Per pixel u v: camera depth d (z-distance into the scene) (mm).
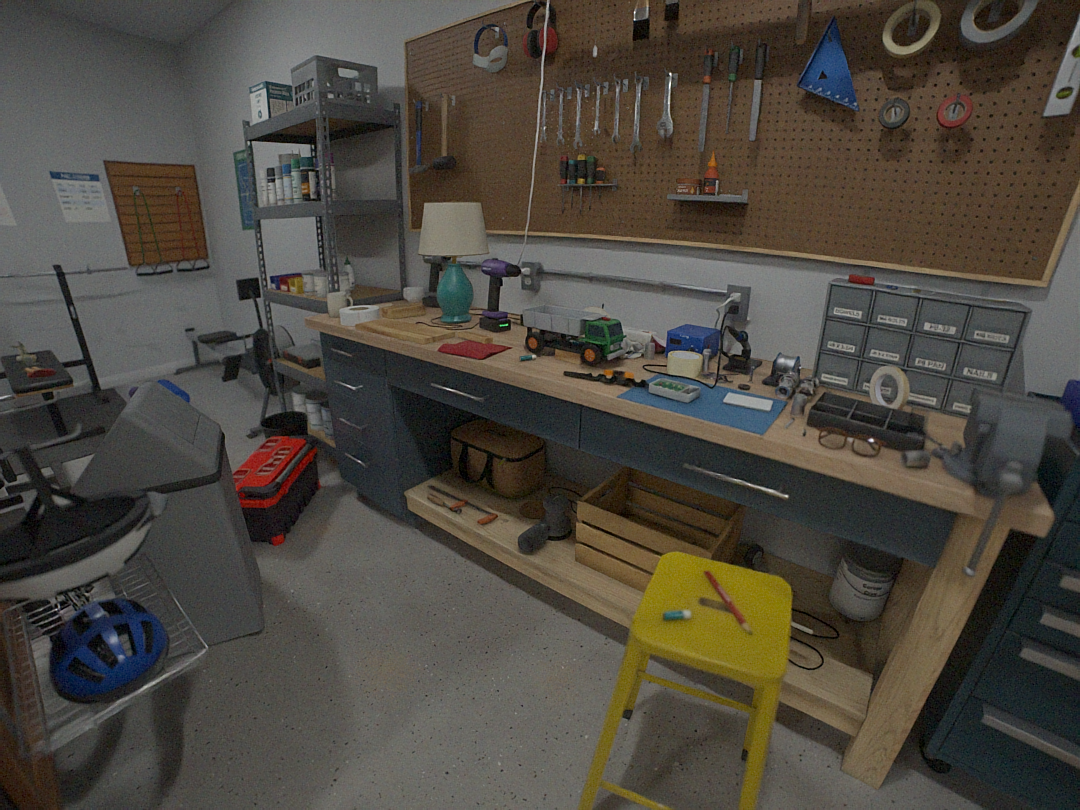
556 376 1325
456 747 1227
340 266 2863
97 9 2997
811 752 1208
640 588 1524
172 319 4070
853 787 1118
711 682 1439
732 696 1388
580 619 1695
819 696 1144
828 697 1140
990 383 1066
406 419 1969
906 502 894
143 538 850
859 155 1199
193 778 1094
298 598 1714
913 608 983
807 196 1310
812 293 1403
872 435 960
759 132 1332
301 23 2490
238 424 3145
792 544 1659
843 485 963
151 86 3508
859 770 1124
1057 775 928
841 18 1124
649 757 1212
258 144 3132
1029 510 731
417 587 1817
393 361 1787
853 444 920
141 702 1268
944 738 1046
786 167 1319
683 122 1453
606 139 1624
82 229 3400
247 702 1298
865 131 1172
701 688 1419
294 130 2401
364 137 2417
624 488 1812
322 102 1870
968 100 984
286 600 1699
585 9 1516
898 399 1081
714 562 1004
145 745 1160
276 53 2718
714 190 1417
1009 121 999
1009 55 970
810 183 1295
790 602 889
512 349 1571
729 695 1392
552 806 1090
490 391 1517
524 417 1460
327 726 1254
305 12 2443
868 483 886
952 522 850
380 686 1394
